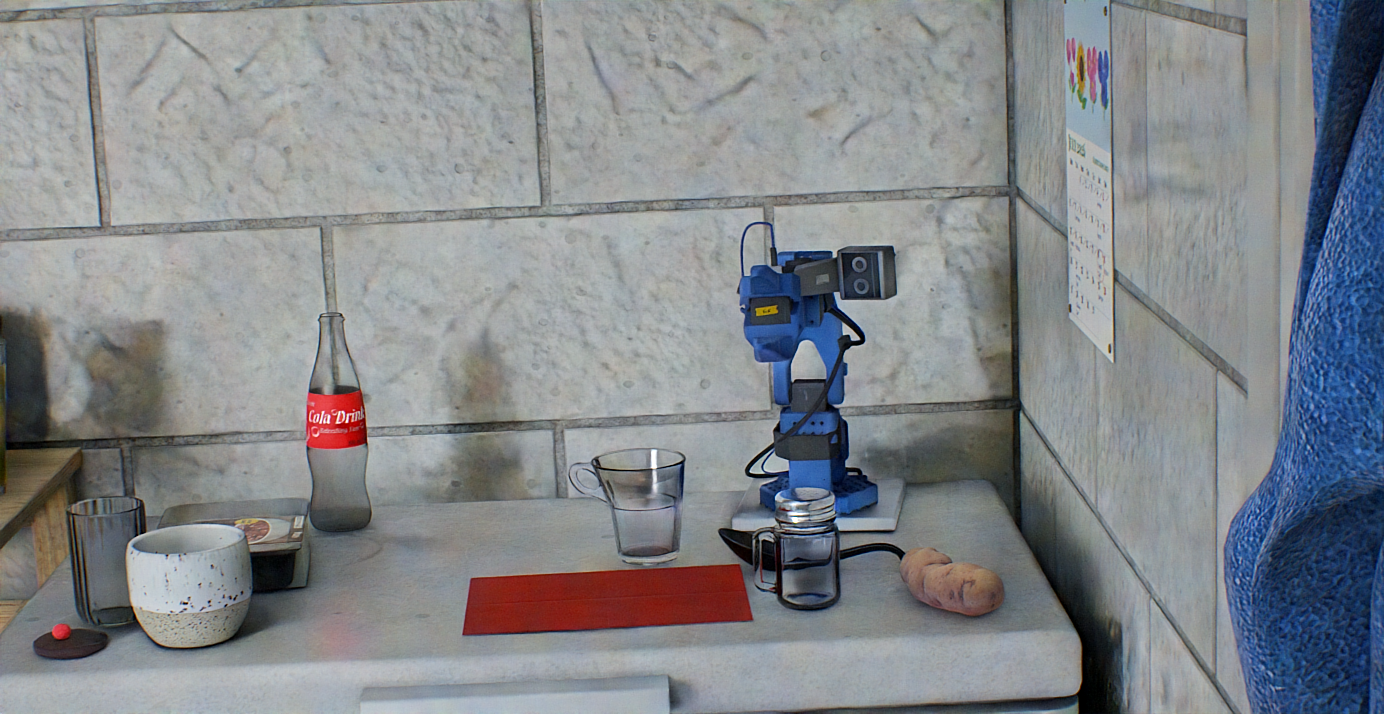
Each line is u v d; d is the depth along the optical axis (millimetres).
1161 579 1820
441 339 2521
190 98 2472
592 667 1940
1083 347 2122
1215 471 1629
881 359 2526
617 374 2528
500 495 2553
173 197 2491
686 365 2527
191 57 2464
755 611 2034
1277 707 979
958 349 2525
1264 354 1407
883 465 2548
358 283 2509
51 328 2517
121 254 2502
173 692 1942
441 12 2456
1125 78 1872
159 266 2505
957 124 2480
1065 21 2122
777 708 1950
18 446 2544
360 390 2333
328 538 2323
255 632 2036
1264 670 975
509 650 1959
